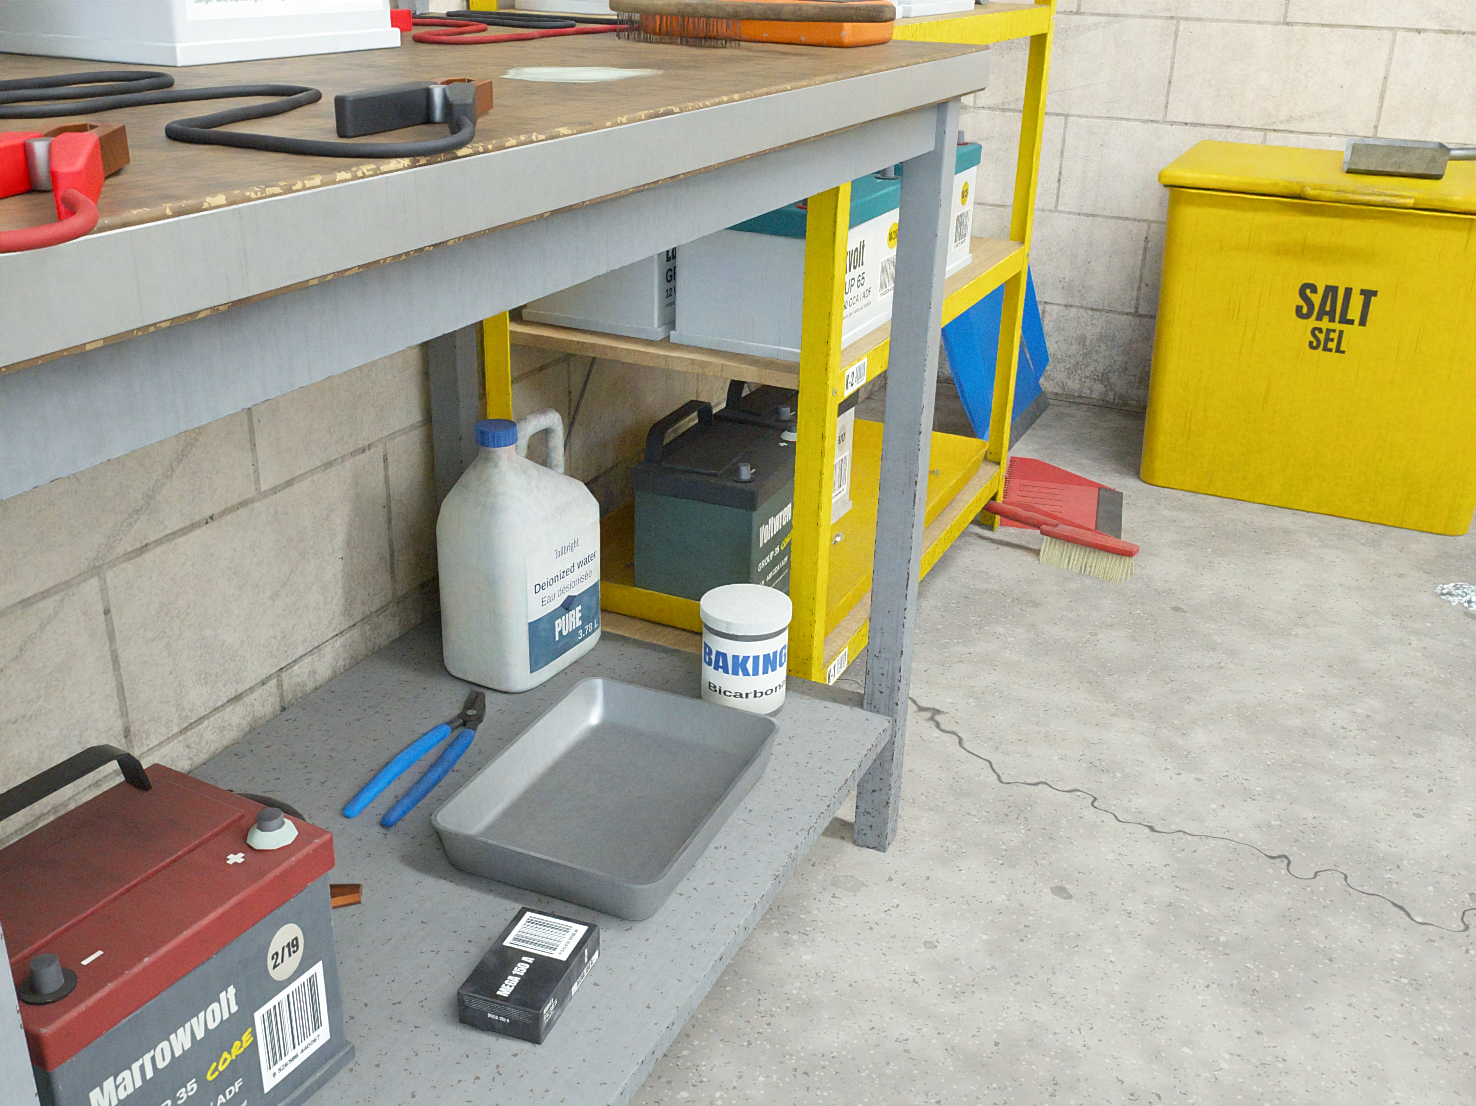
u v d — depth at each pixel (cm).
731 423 195.6
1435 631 217.4
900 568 147.2
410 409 165.6
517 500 149.3
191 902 90.2
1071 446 292.7
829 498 164.3
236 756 143.1
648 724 148.6
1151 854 162.1
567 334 170.9
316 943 99.3
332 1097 102.0
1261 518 258.7
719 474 178.8
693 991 113.5
